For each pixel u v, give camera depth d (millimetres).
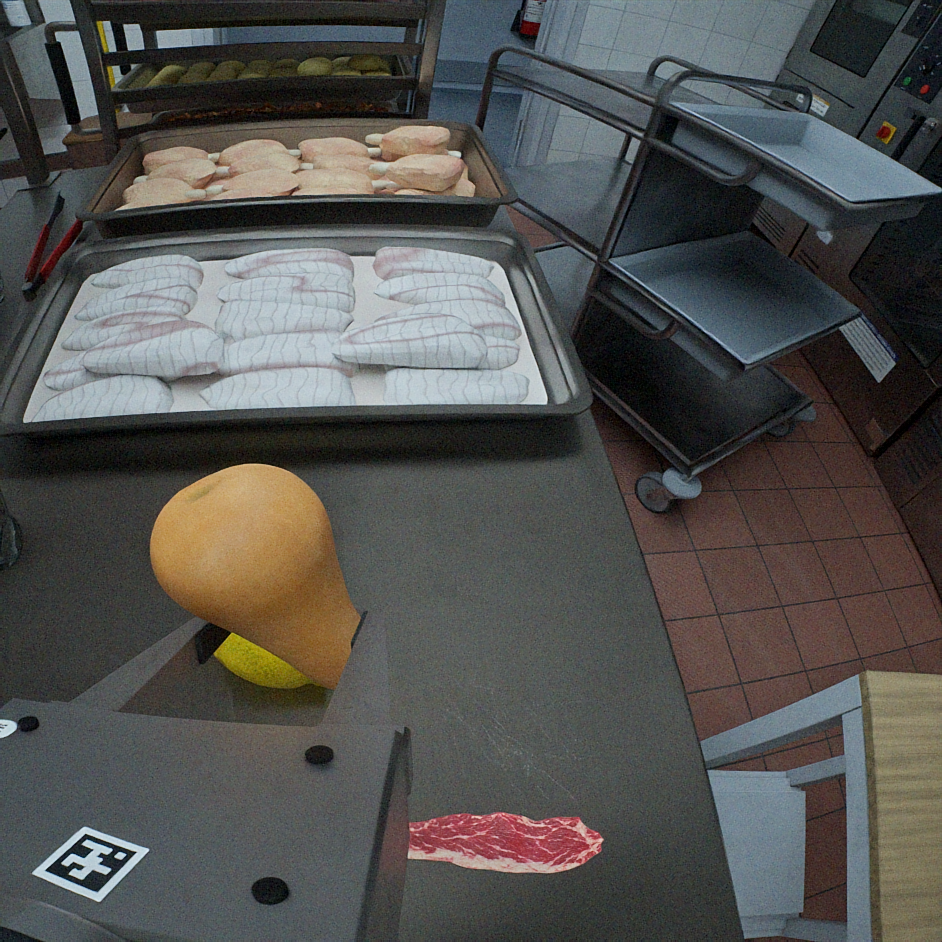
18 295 599
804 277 1498
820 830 1197
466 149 855
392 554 473
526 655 441
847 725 576
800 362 2174
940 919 419
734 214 1468
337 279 622
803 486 1797
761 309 1494
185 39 1737
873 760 514
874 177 1159
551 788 388
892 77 1431
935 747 522
